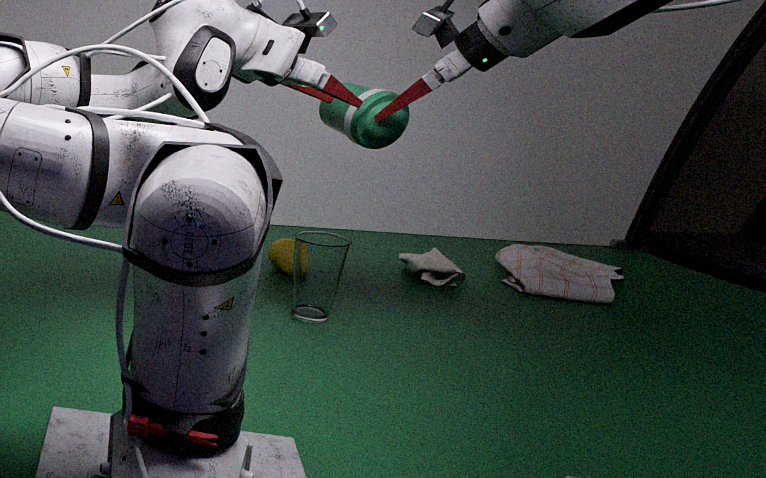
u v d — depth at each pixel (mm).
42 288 1336
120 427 718
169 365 647
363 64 1595
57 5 1683
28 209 659
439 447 872
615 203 1597
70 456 822
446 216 1669
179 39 938
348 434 894
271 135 1685
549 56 1525
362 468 829
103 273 1418
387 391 997
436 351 1116
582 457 867
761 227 2153
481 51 941
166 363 648
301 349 1114
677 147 1530
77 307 1253
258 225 538
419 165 1643
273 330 1178
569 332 1194
